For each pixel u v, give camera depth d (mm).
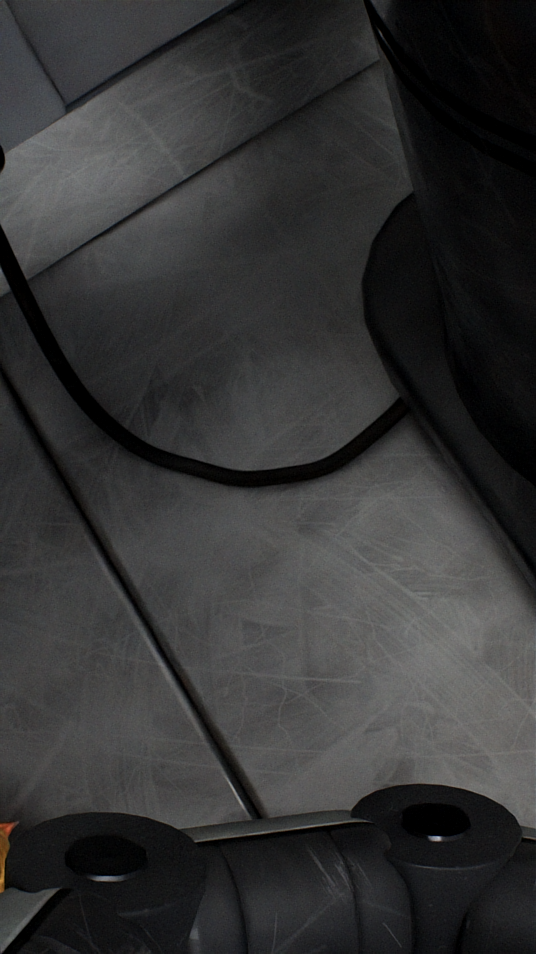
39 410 733
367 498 689
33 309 645
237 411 714
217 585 689
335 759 655
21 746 683
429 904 222
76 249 757
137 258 749
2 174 695
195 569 694
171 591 693
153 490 709
